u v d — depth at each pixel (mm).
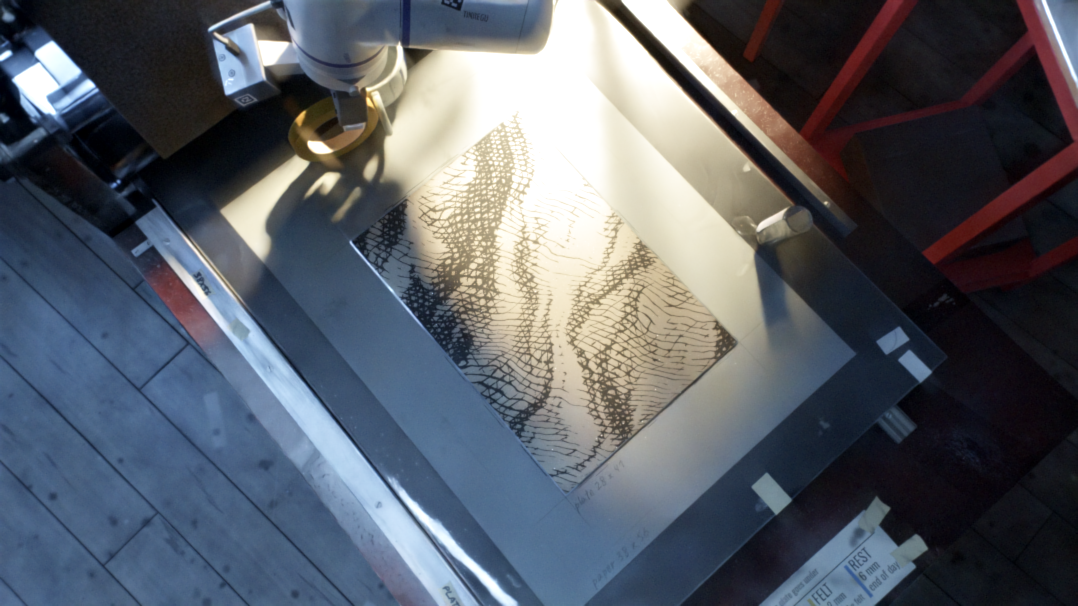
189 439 1989
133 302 2063
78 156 1031
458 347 1093
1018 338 2044
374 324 1102
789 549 1049
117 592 1907
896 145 1891
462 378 1085
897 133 1898
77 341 2040
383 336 1098
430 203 1141
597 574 1028
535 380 1083
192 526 1939
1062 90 1168
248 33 935
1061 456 1979
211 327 1115
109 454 1977
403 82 1140
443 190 1145
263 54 934
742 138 1180
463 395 1080
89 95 970
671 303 1108
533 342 1095
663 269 1119
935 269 1134
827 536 1053
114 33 930
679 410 1076
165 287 1127
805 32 2238
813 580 1039
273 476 1966
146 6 932
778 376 1086
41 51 1207
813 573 1041
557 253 1124
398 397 1079
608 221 1135
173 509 1948
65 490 1959
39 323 2050
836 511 1060
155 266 1134
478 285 1113
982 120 1905
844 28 2241
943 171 1876
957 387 1097
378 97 1103
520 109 1175
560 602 1021
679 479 1055
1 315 2055
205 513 1945
